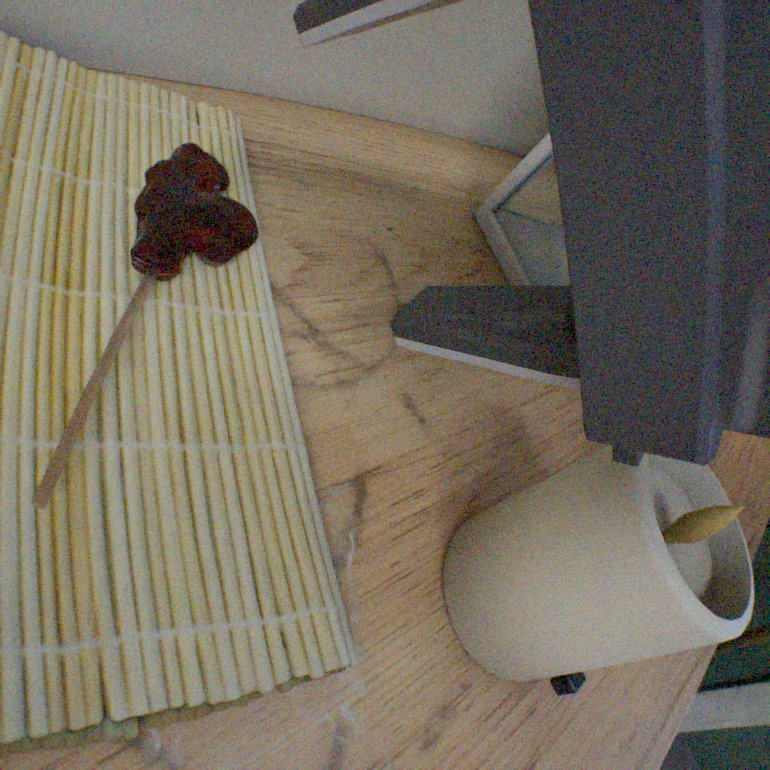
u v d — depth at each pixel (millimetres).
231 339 183
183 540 139
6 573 110
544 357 114
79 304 157
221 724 128
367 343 232
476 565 179
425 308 145
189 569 136
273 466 167
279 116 284
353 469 195
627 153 69
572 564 146
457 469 225
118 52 218
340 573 171
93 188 179
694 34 55
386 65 306
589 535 144
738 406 82
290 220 244
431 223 316
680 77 59
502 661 172
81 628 116
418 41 299
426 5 89
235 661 130
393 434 215
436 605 185
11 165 163
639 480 139
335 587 157
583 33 63
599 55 63
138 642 121
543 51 67
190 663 124
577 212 78
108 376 150
